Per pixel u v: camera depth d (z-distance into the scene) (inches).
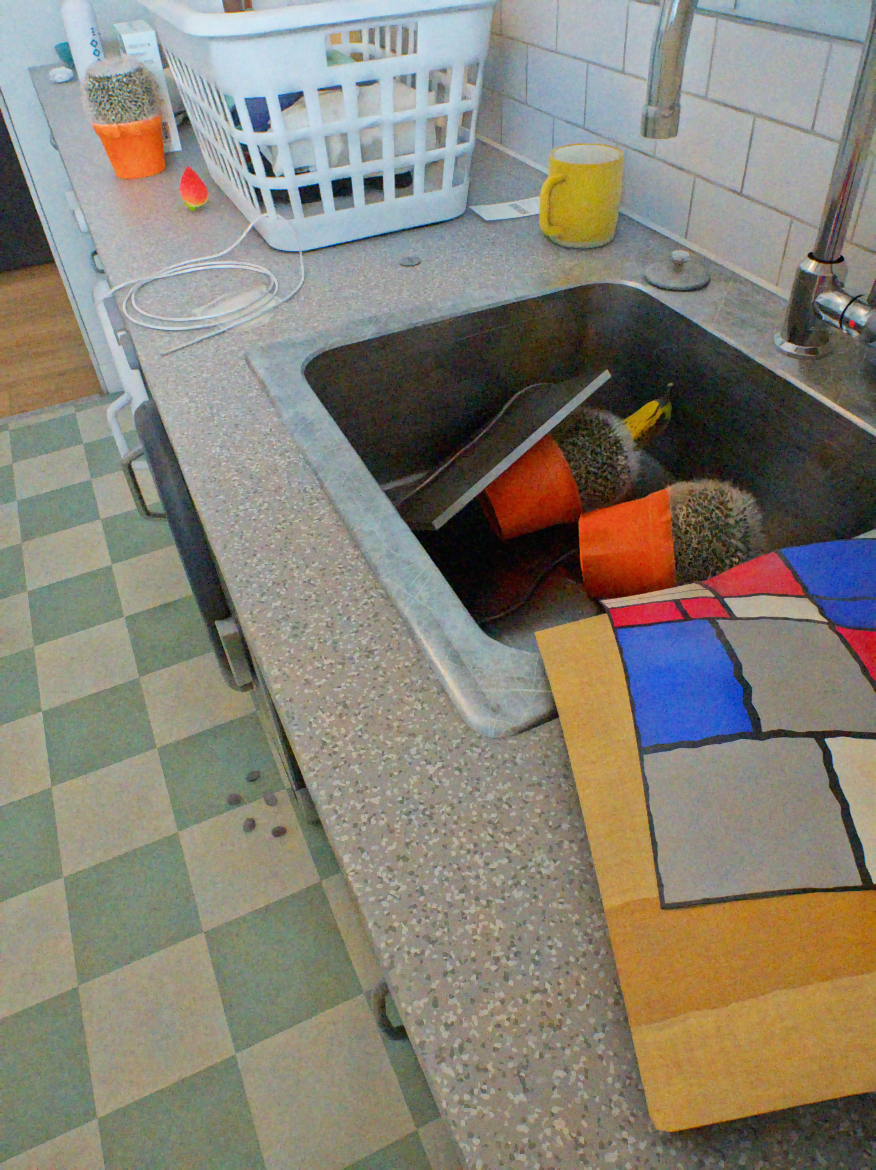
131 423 96.12
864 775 13.91
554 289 33.48
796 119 28.86
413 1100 43.66
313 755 17.31
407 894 14.96
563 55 39.94
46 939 51.11
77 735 62.86
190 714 63.86
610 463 30.04
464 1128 12.18
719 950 12.63
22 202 128.15
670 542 26.25
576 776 15.51
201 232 40.57
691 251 35.84
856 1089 10.93
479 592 30.33
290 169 34.71
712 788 14.30
